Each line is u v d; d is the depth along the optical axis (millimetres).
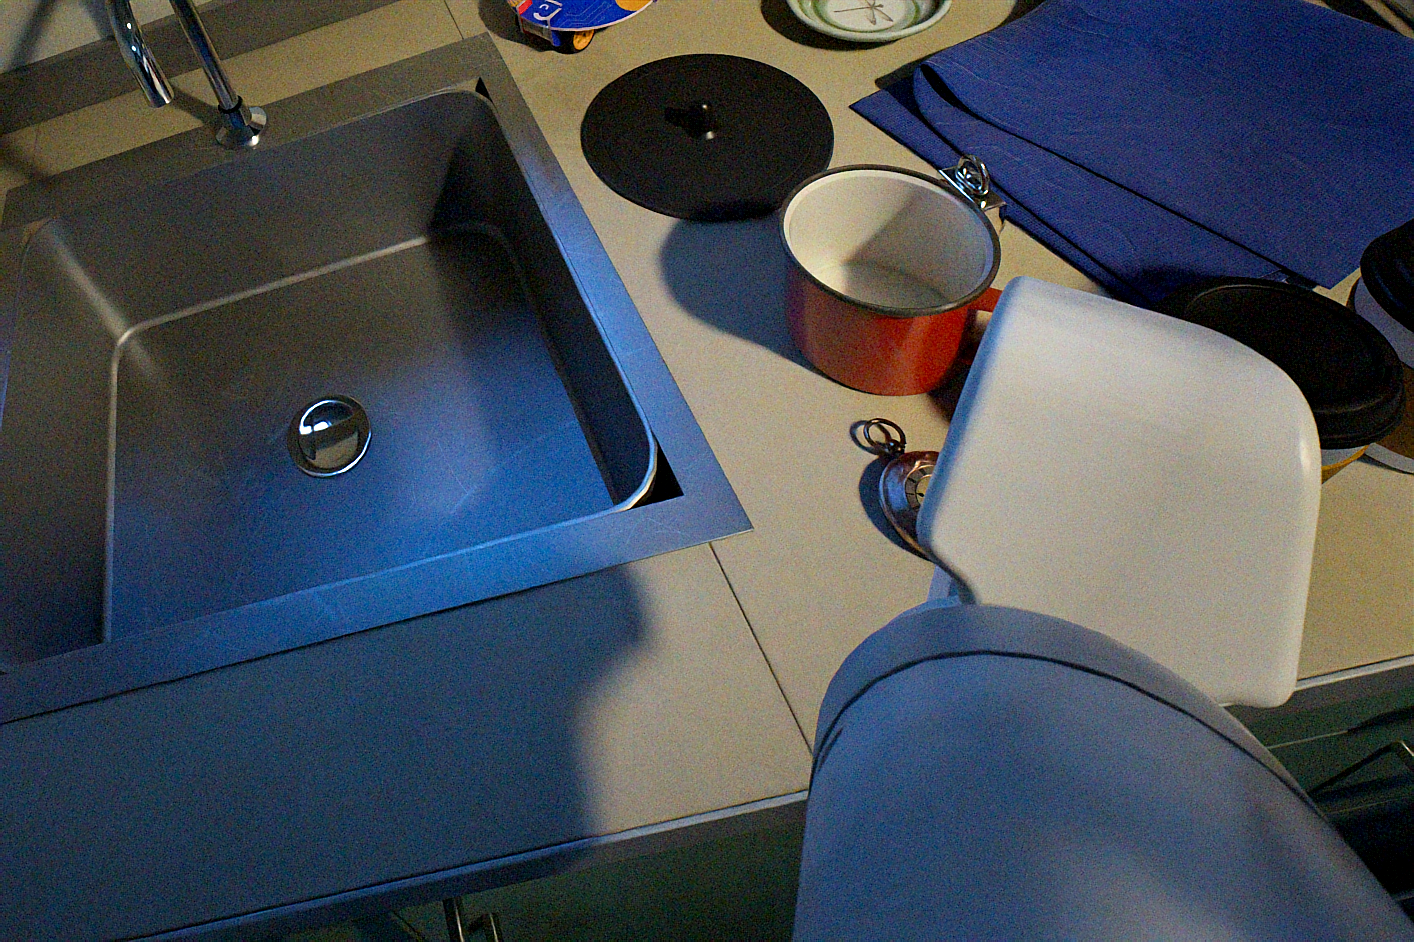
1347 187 453
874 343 435
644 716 396
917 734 136
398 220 798
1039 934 90
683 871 516
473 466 645
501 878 384
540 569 450
